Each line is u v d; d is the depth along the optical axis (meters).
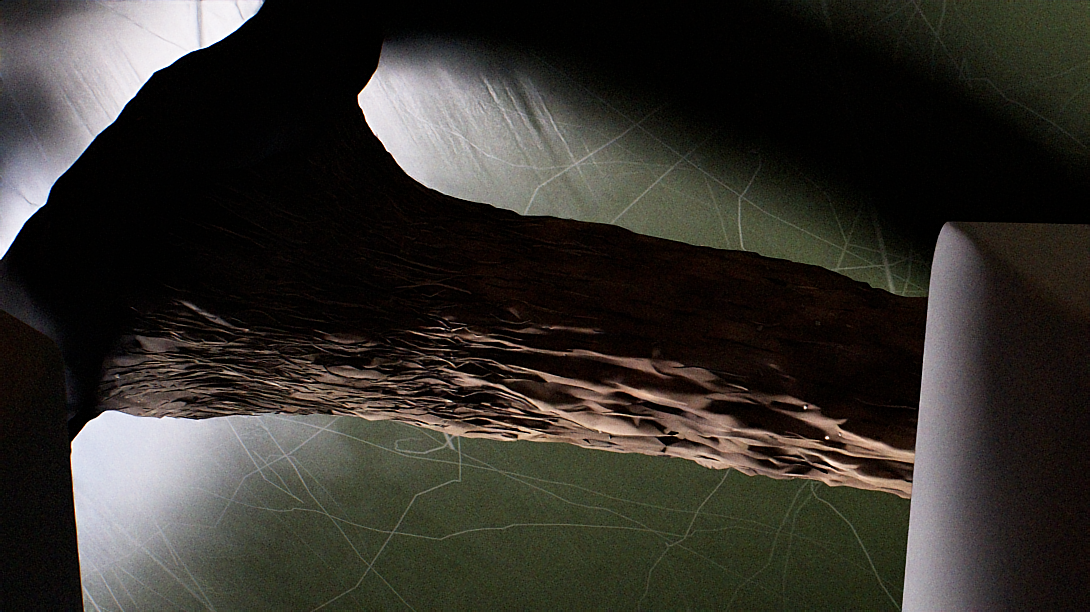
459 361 0.164
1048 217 0.178
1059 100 0.171
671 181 0.183
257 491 0.219
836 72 0.173
